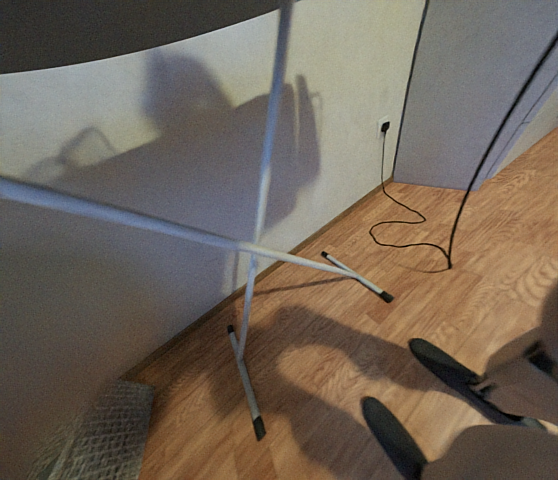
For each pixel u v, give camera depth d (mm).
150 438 573
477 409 405
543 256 579
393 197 1048
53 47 231
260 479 433
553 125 871
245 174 612
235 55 457
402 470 364
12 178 162
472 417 399
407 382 460
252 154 593
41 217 412
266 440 472
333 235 978
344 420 449
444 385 439
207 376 643
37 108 351
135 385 649
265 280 900
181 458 511
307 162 734
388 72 750
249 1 294
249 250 330
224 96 481
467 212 789
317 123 674
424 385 448
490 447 86
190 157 502
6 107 338
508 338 467
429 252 705
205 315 806
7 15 188
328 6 526
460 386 410
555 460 68
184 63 416
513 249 618
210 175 552
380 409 428
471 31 653
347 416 452
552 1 556
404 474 362
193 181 534
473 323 505
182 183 521
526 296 518
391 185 1150
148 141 441
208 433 526
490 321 498
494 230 688
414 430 407
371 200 1102
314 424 461
